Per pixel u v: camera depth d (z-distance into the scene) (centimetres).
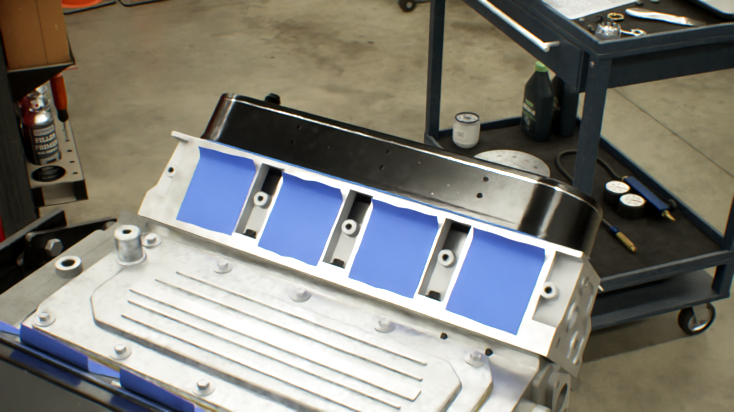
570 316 97.0
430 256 99.1
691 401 234.8
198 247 109.9
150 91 378.6
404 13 449.5
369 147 105.2
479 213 98.5
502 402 89.4
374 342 93.5
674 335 255.6
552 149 284.1
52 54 204.4
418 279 98.8
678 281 248.6
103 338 95.4
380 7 455.9
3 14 196.9
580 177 208.6
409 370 90.6
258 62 402.3
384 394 87.9
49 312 98.6
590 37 194.7
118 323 96.3
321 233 104.0
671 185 320.2
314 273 103.1
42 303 100.1
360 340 93.9
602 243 243.3
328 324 96.3
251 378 89.6
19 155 196.6
